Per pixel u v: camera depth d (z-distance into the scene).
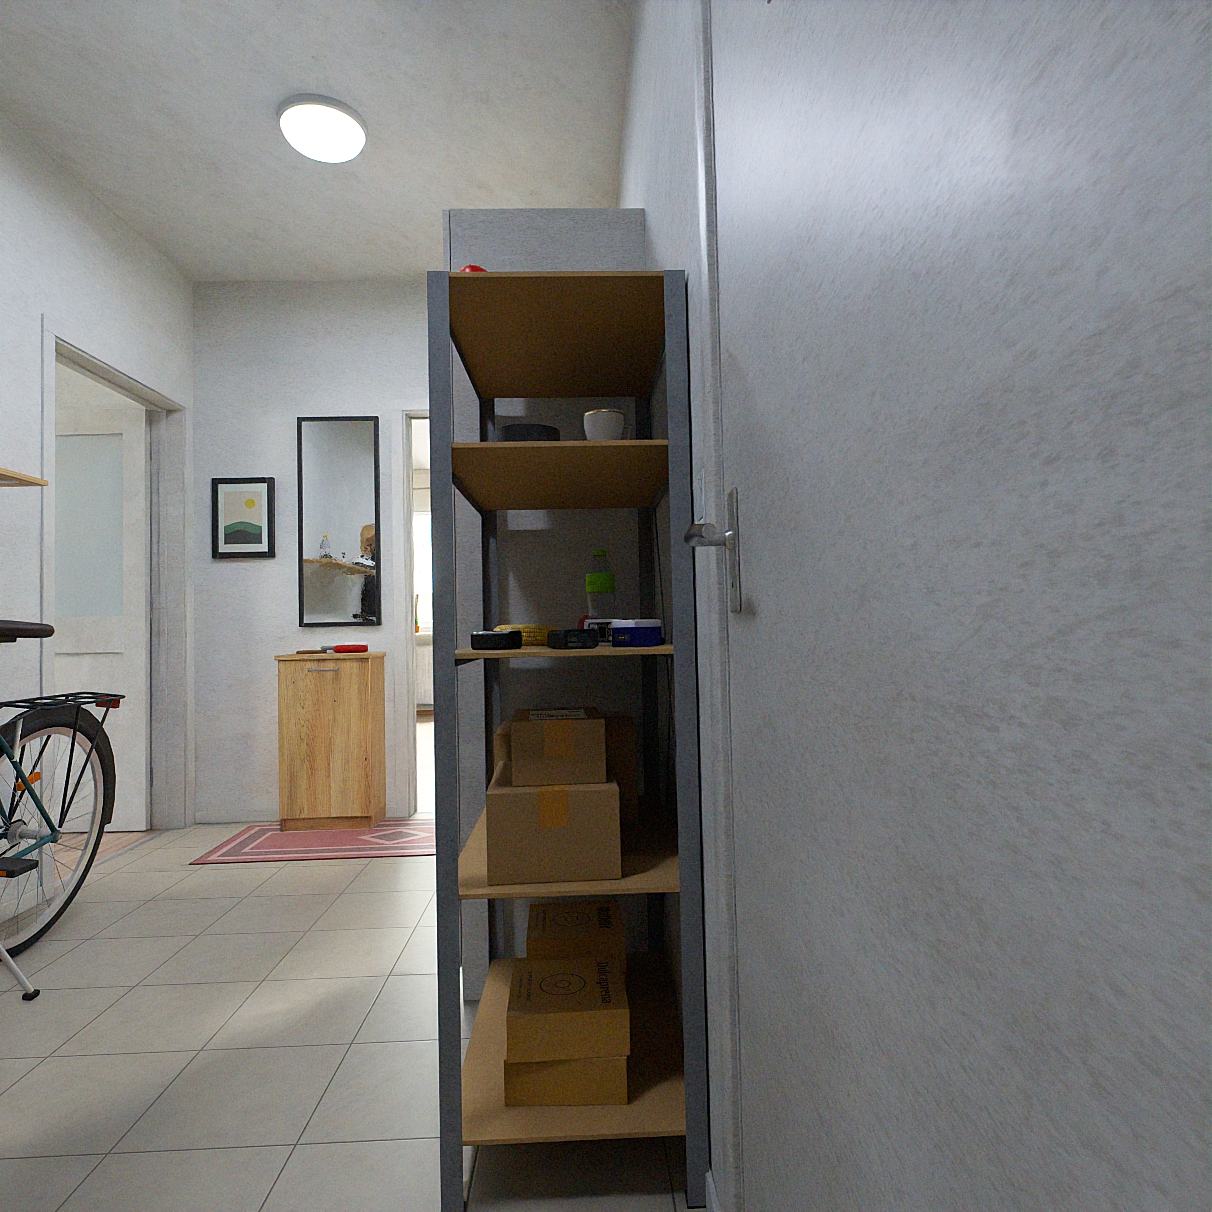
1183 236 0.237
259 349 3.811
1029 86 0.314
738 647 0.918
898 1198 0.474
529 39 2.294
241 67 2.380
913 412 0.429
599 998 1.312
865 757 0.513
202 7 2.150
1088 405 0.282
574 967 1.434
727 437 0.957
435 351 1.223
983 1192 0.371
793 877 0.697
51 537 2.732
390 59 2.361
